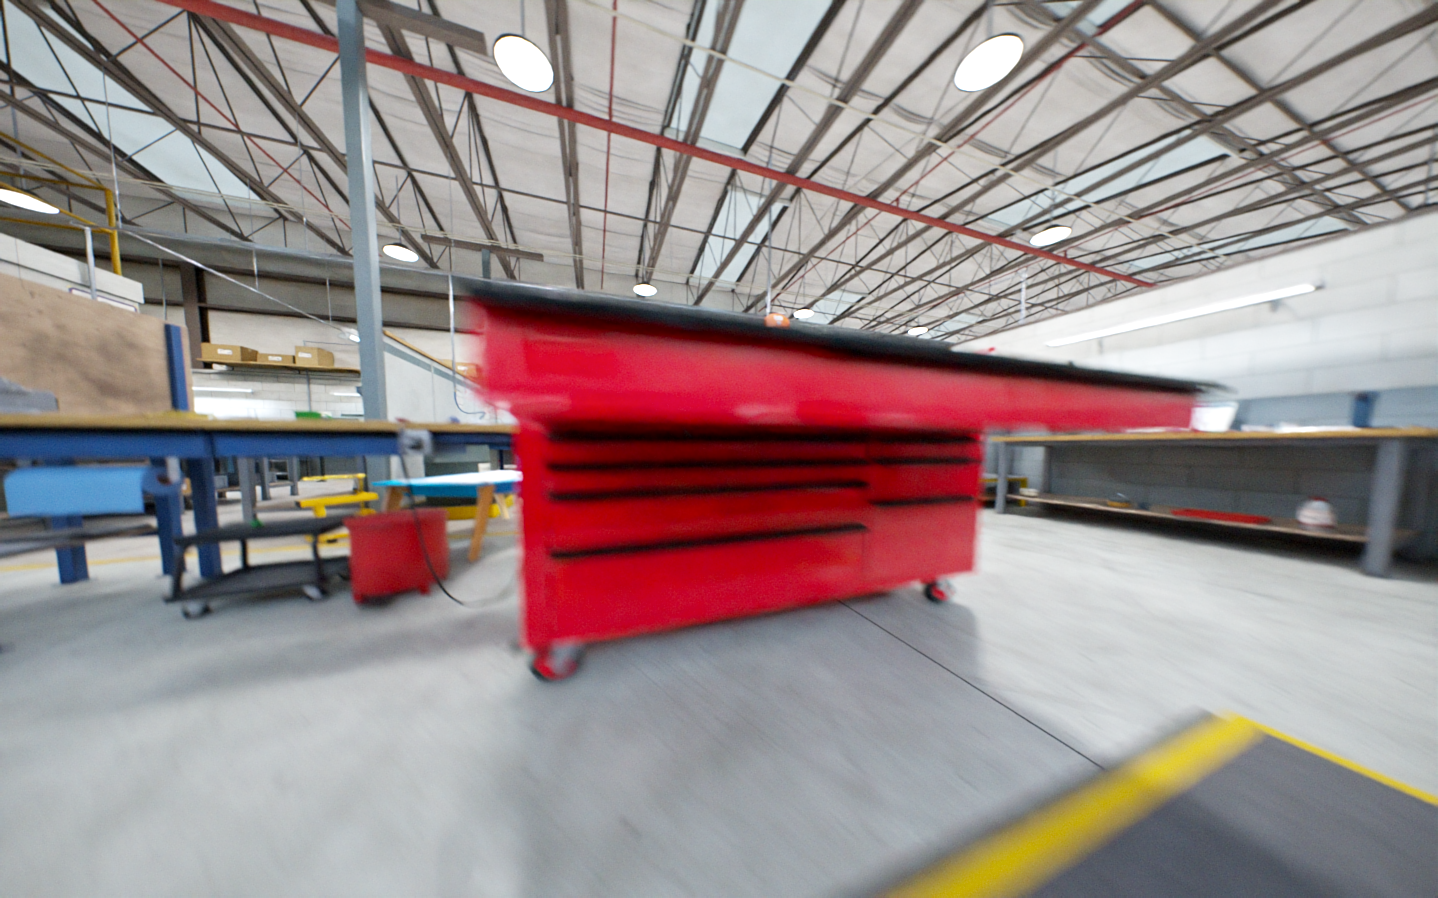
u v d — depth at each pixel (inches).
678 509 34.98
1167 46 128.23
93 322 51.08
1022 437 111.37
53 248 200.42
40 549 48.04
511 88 161.85
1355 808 22.03
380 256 228.03
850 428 27.58
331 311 244.39
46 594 53.81
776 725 28.82
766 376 16.03
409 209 229.08
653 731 28.19
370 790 23.32
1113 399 25.45
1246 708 30.81
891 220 258.08
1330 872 18.71
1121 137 171.91
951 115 164.27
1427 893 17.84
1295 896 17.70
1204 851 19.67
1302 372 83.09
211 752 26.18
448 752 26.22
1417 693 32.74
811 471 39.92
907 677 34.86
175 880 18.47
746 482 37.28
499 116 177.17
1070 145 178.25
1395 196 202.54
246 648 39.60
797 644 40.63
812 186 156.25
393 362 106.42
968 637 42.20
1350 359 77.80
